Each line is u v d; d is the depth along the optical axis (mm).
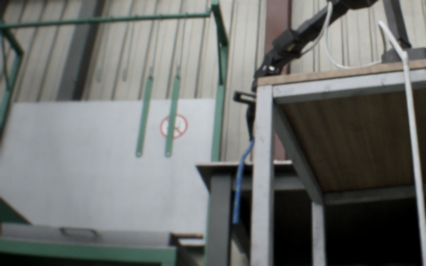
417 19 2688
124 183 2063
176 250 1473
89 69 2525
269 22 2542
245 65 2541
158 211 2008
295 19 2682
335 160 1153
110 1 2759
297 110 987
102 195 2033
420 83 889
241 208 1554
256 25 2661
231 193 1381
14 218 1634
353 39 2621
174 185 2065
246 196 1413
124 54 2593
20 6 2737
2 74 2519
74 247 1459
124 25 2662
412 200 1604
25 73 2531
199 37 2623
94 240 1491
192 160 2121
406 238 1888
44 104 2241
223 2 2736
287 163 1378
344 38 2646
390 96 960
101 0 2675
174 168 2102
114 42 2608
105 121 2204
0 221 1543
